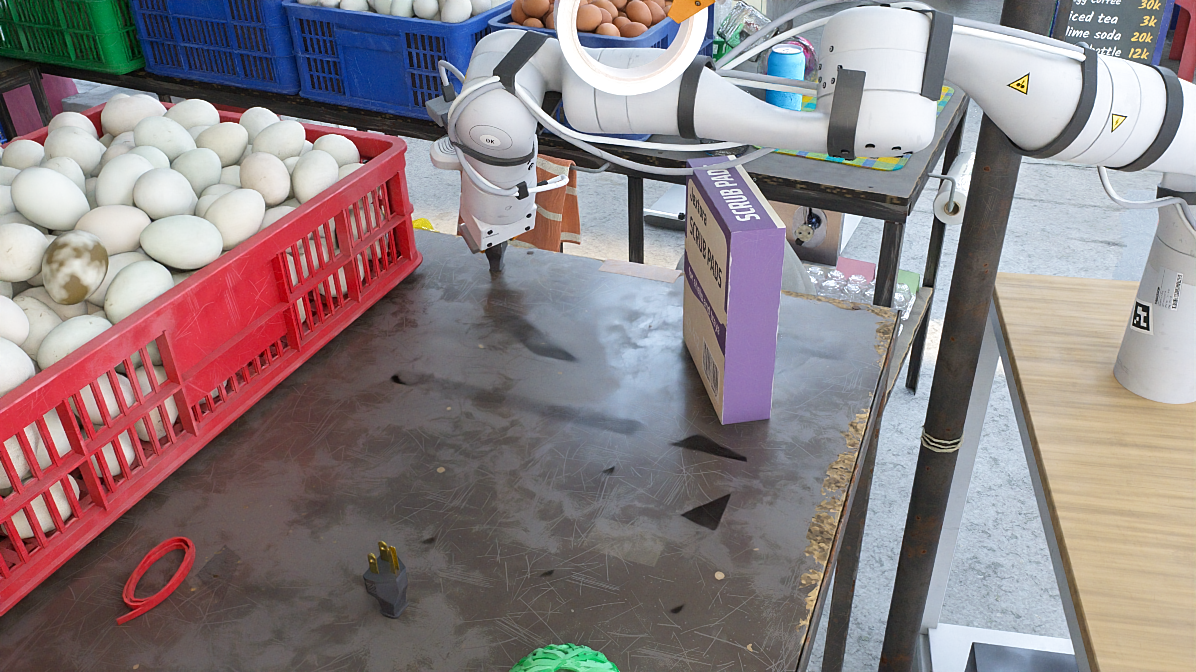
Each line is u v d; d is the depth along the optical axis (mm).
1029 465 1039
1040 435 1022
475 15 1821
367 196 1024
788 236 2999
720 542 762
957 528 1517
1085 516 921
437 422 896
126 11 2121
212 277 826
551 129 847
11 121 2520
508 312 1054
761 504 796
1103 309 1226
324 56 1911
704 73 801
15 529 711
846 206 1604
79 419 810
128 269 797
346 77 1911
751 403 876
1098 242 3077
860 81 744
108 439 761
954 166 1830
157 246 815
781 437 867
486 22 1798
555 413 903
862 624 1839
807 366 958
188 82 2122
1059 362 1132
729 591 720
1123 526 909
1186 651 791
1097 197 3347
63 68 2282
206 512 802
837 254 2961
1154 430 1025
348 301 1031
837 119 751
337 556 758
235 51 2003
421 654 678
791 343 992
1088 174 3506
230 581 738
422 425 892
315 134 1101
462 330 1026
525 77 843
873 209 1586
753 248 791
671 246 3115
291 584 735
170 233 814
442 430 886
